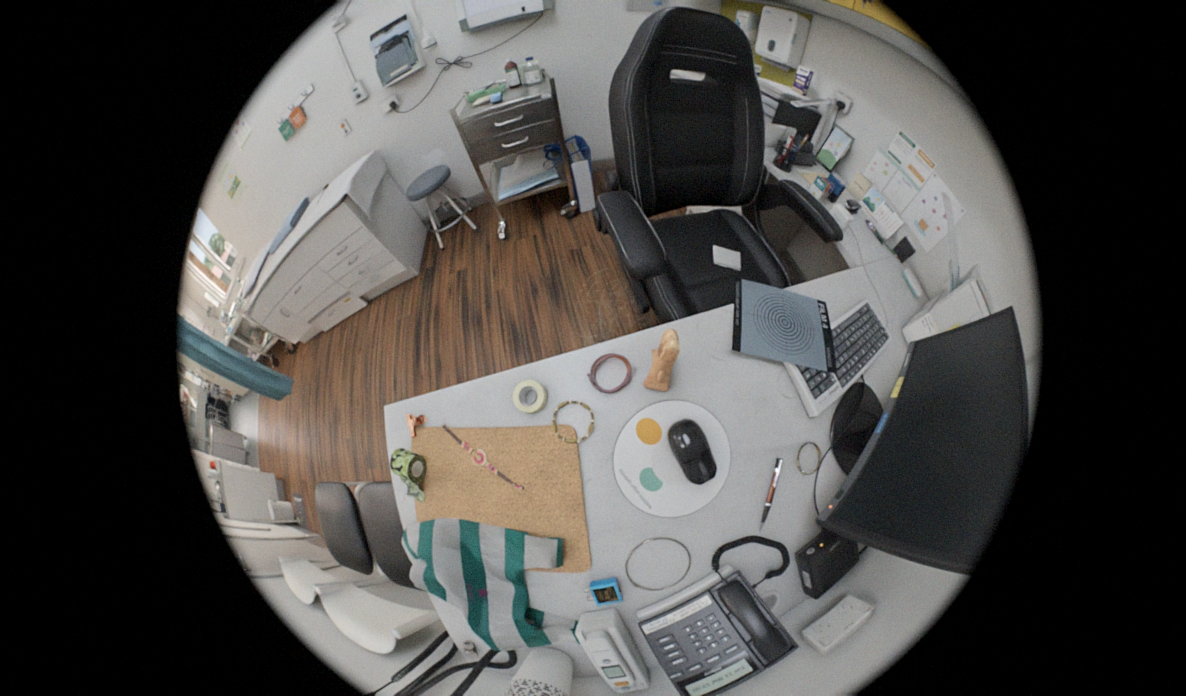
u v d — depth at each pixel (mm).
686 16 244
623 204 509
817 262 1097
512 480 359
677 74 921
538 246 1481
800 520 303
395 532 473
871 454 241
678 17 247
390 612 229
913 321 377
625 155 543
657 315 698
